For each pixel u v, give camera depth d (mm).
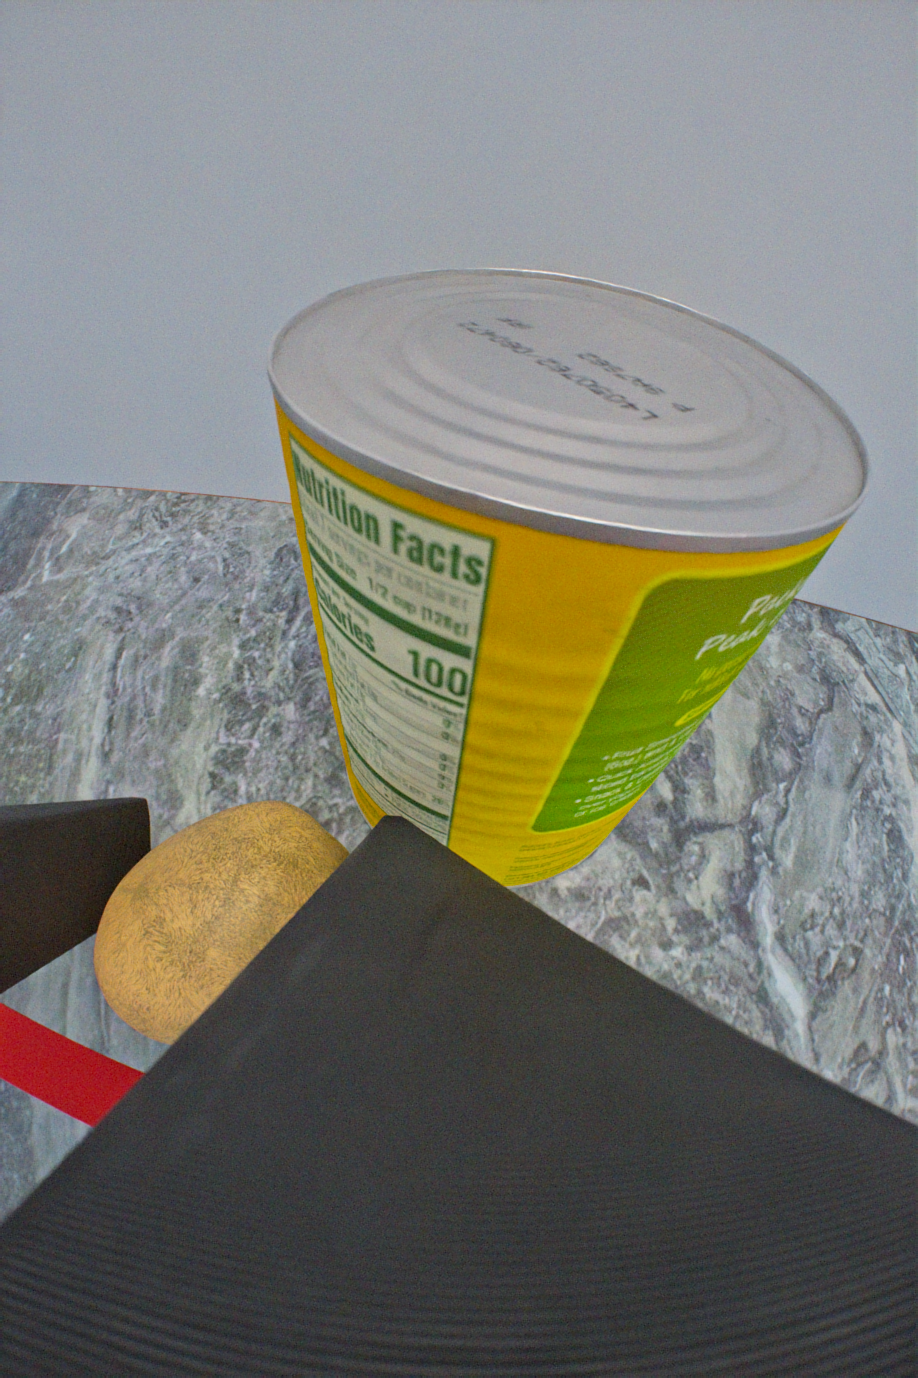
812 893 124
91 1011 98
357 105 90
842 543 163
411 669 62
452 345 58
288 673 153
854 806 139
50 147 94
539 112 87
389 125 94
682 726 71
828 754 149
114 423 175
